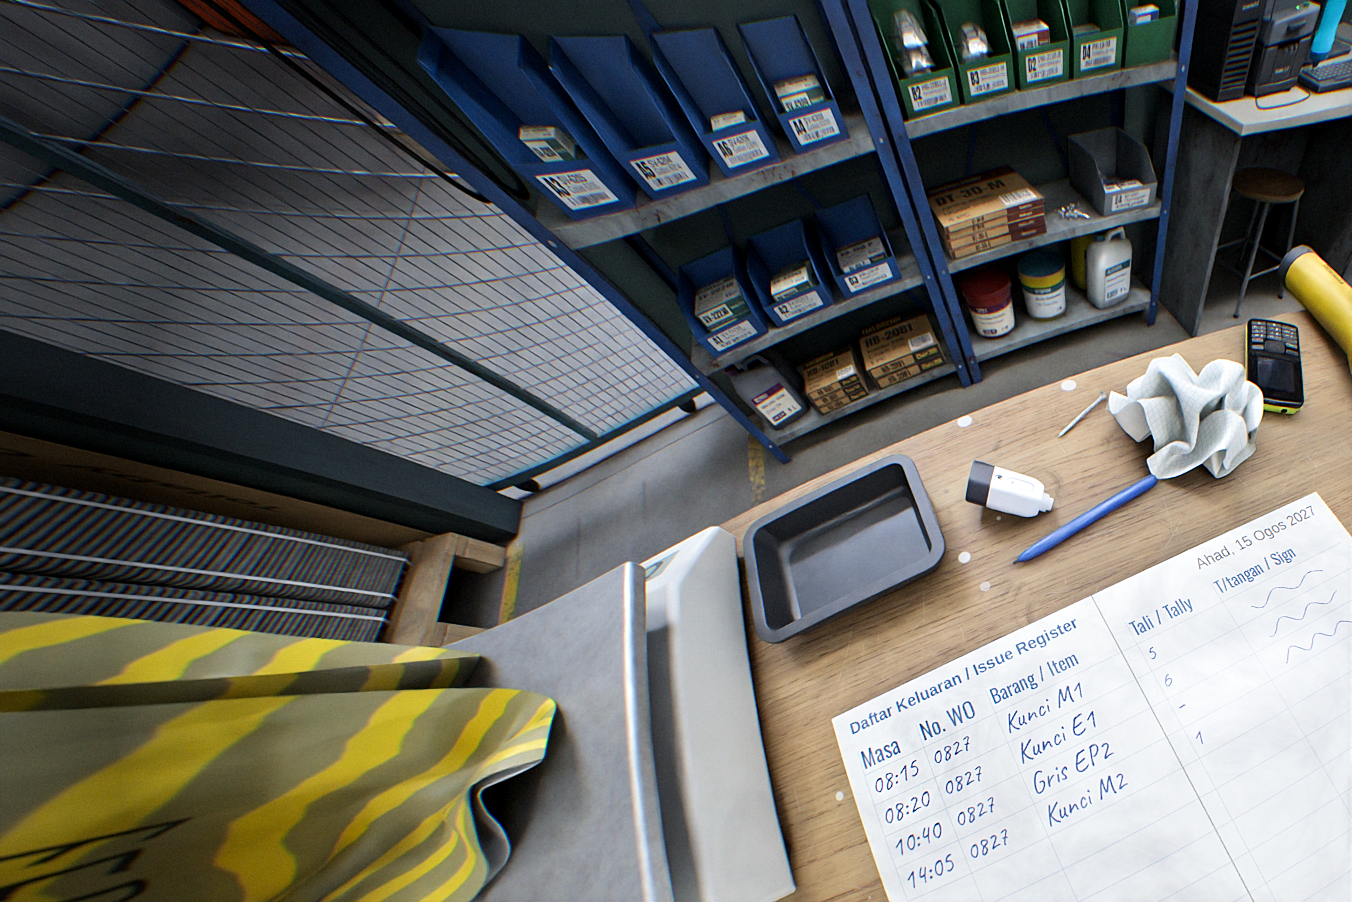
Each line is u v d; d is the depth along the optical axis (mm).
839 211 1079
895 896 215
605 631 168
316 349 1946
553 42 672
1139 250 1688
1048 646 258
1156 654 254
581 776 146
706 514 1449
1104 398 333
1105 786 231
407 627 1192
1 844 99
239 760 110
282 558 1114
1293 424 323
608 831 138
